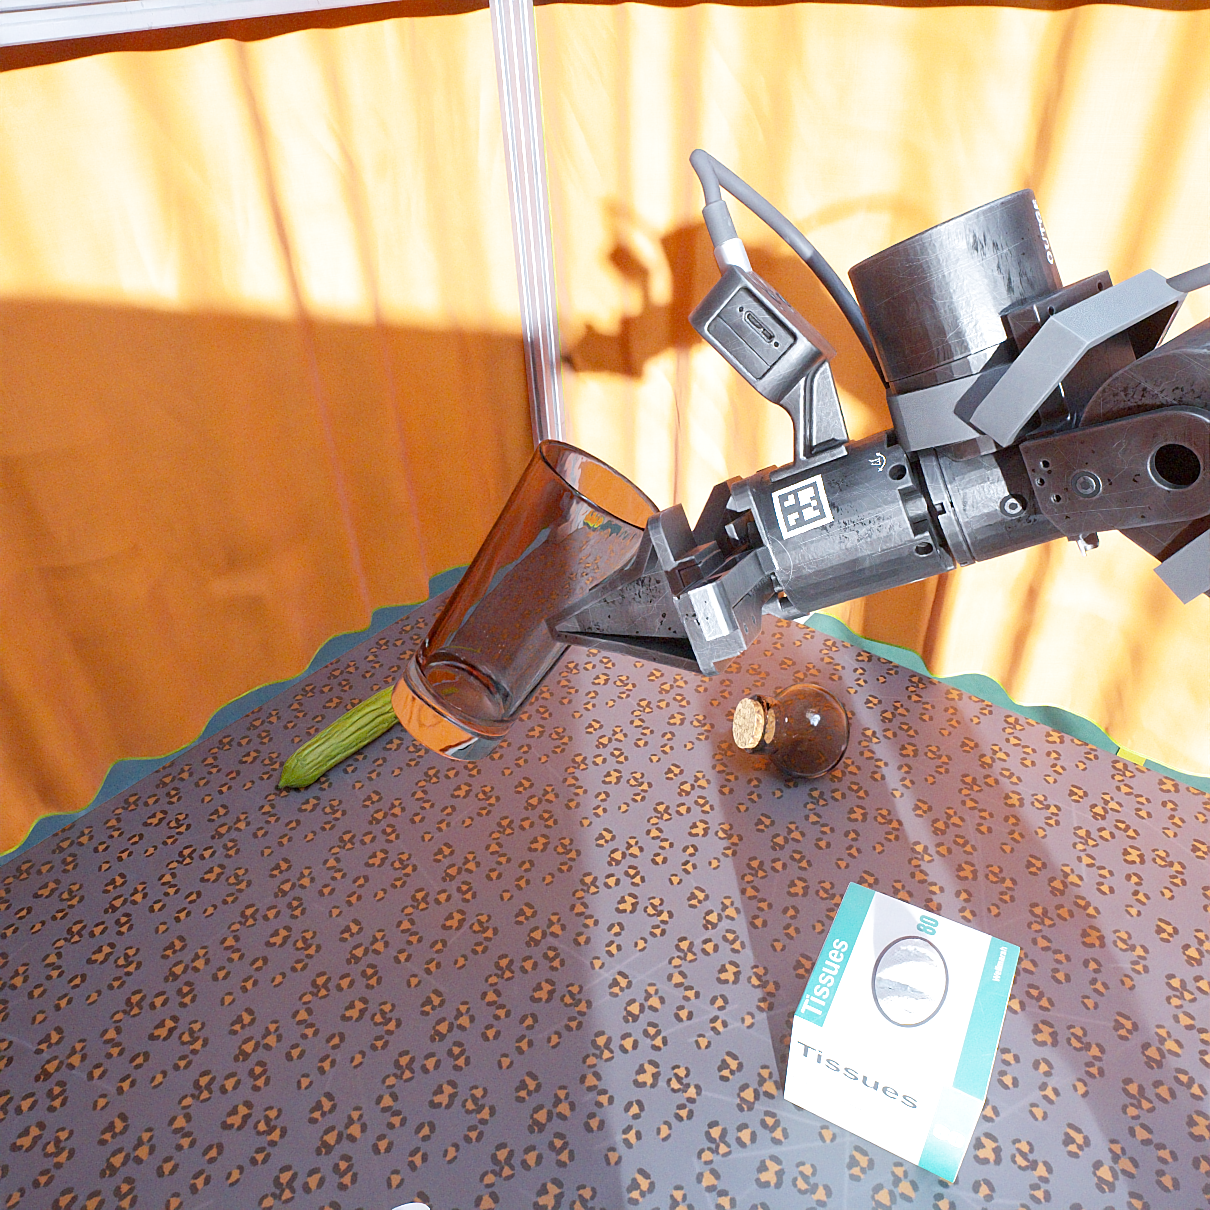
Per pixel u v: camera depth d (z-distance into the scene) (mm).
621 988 696
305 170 829
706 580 310
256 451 883
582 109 930
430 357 1008
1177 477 273
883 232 796
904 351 312
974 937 604
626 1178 591
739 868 778
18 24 594
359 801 858
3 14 592
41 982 723
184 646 905
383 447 989
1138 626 819
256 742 927
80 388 747
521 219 993
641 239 954
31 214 682
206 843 826
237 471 863
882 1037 553
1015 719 903
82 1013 700
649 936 730
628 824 821
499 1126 620
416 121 889
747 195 361
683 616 304
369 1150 612
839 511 335
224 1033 682
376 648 1039
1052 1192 573
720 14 792
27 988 719
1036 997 675
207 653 932
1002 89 686
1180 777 1914
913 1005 564
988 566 877
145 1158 614
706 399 996
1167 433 253
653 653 356
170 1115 636
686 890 763
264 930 751
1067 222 692
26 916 773
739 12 787
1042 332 279
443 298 986
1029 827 797
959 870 766
